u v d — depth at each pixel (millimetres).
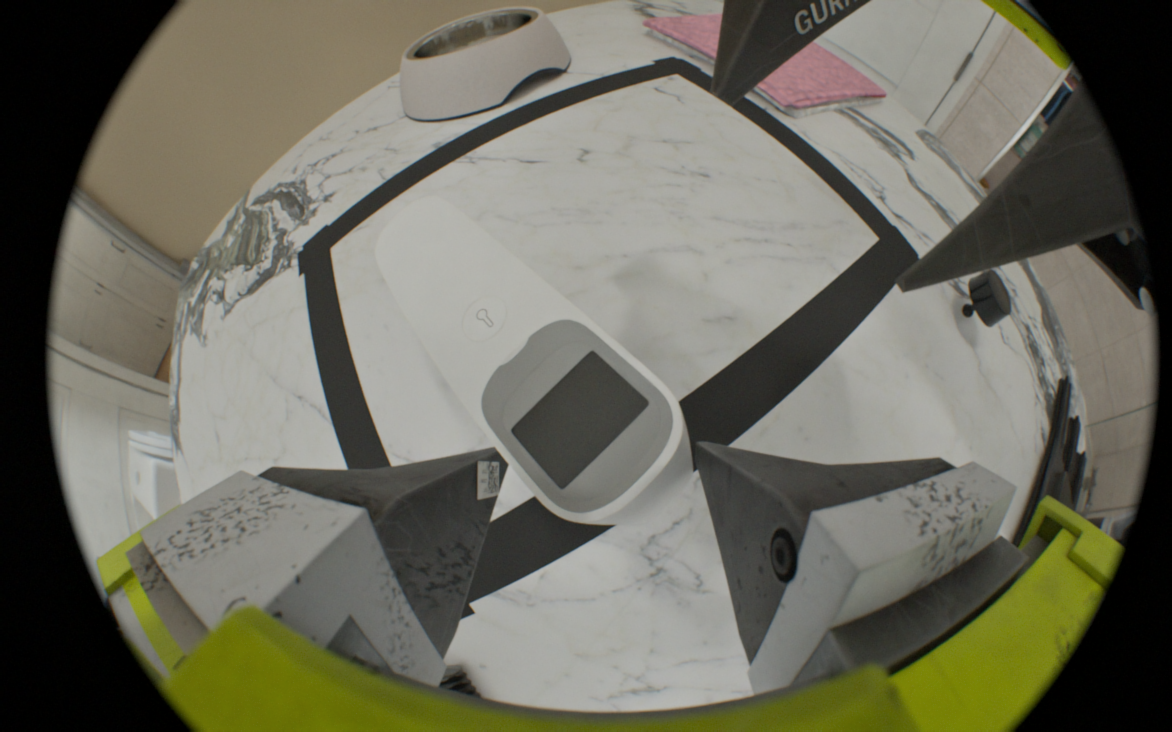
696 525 149
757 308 181
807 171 215
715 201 204
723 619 133
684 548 146
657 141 224
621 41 290
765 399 166
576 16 331
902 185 216
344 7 168
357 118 277
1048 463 115
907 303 179
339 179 238
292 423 170
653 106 239
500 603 140
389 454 164
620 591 141
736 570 54
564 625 136
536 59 228
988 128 254
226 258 231
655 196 206
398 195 220
